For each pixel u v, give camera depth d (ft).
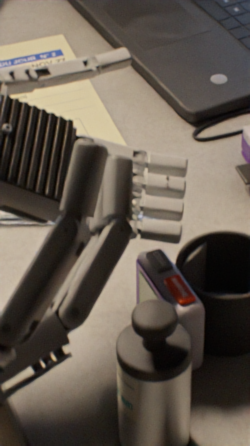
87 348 3.097
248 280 3.182
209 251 3.147
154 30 4.126
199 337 2.953
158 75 3.924
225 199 3.534
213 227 3.442
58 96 3.927
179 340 2.661
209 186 3.579
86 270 1.802
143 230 2.873
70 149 2.906
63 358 1.750
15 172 2.784
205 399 2.964
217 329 3.005
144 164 2.995
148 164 3.001
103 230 1.840
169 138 3.758
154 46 4.051
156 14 4.203
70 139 2.913
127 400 2.690
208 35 4.100
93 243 1.856
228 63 3.971
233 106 3.833
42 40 4.179
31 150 2.843
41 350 1.742
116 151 2.979
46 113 2.920
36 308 1.574
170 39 4.082
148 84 3.979
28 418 2.926
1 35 4.215
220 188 3.572
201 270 3.154
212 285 3.229
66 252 1.566
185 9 4.226
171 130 3.789
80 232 1.572
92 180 1.571
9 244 3.399
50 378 3.022
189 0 4.272
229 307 2.953
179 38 4.086
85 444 2.865
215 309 2.963
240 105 3.845
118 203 1.847
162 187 2.951
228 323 2.987
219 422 2.910
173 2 4.262
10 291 3.257
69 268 1.592
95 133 3.774
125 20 4.177
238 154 3.693
